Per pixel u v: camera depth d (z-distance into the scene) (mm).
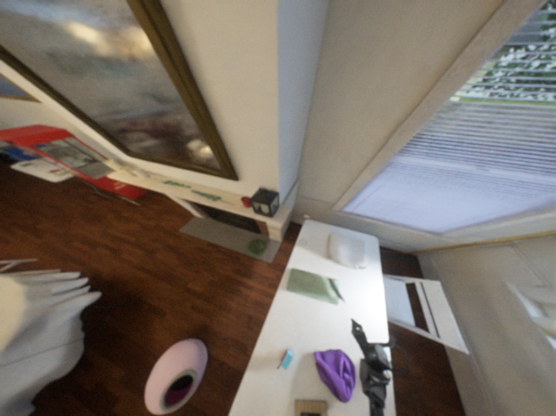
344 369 700
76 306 1005
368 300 919
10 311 826
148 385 933
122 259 1705
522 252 1018
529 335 865
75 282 1154
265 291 1484
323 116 706
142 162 1037
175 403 945
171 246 1843
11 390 698
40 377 768
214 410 957
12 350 735
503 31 371
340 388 633
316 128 771
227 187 949
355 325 655
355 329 705
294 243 1910
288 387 658
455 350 1137
